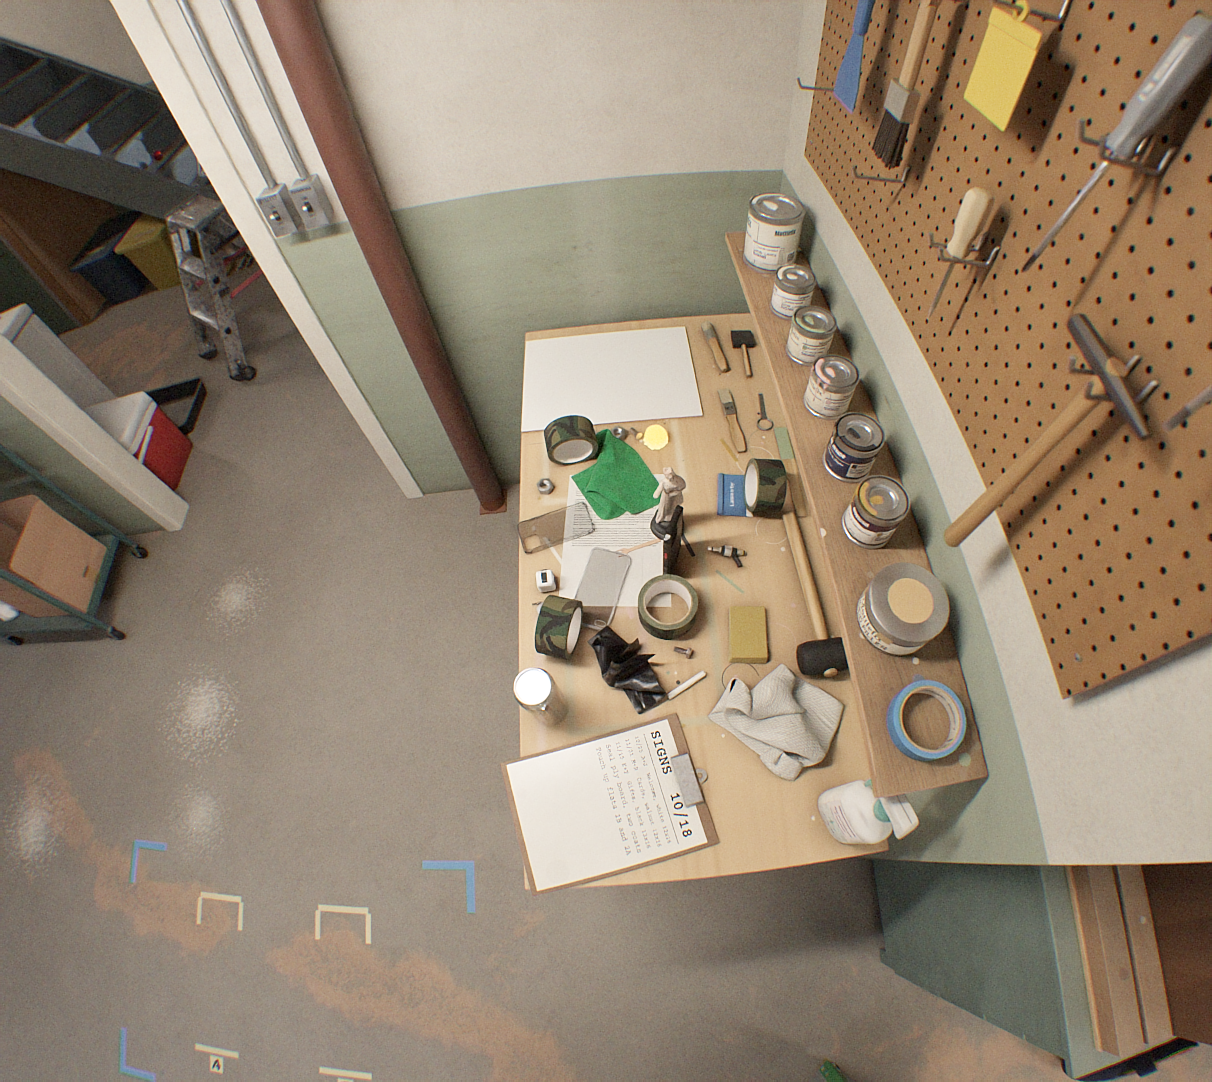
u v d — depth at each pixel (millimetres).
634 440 1241
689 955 1370
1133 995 543
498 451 1931
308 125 837
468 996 1337
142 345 2820
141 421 2011
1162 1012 523
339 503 2128
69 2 1924
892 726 629
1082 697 448
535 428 1267
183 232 2161
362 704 1751
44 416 1439
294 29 677
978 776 606
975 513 502
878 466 818
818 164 858
